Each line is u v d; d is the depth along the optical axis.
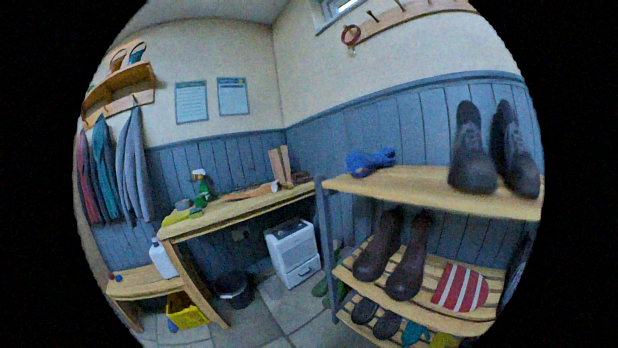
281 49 1.006
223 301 0.812
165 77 0.620
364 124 0.638
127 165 0.433
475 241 0.313
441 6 0.156
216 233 0.944
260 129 1.118
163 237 0.429
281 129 1.207
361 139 0.672
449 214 0.406
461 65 0.248
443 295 0.254
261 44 1.017
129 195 0.431
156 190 0.679
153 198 0.665
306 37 0.757
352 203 0.816
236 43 0.886
